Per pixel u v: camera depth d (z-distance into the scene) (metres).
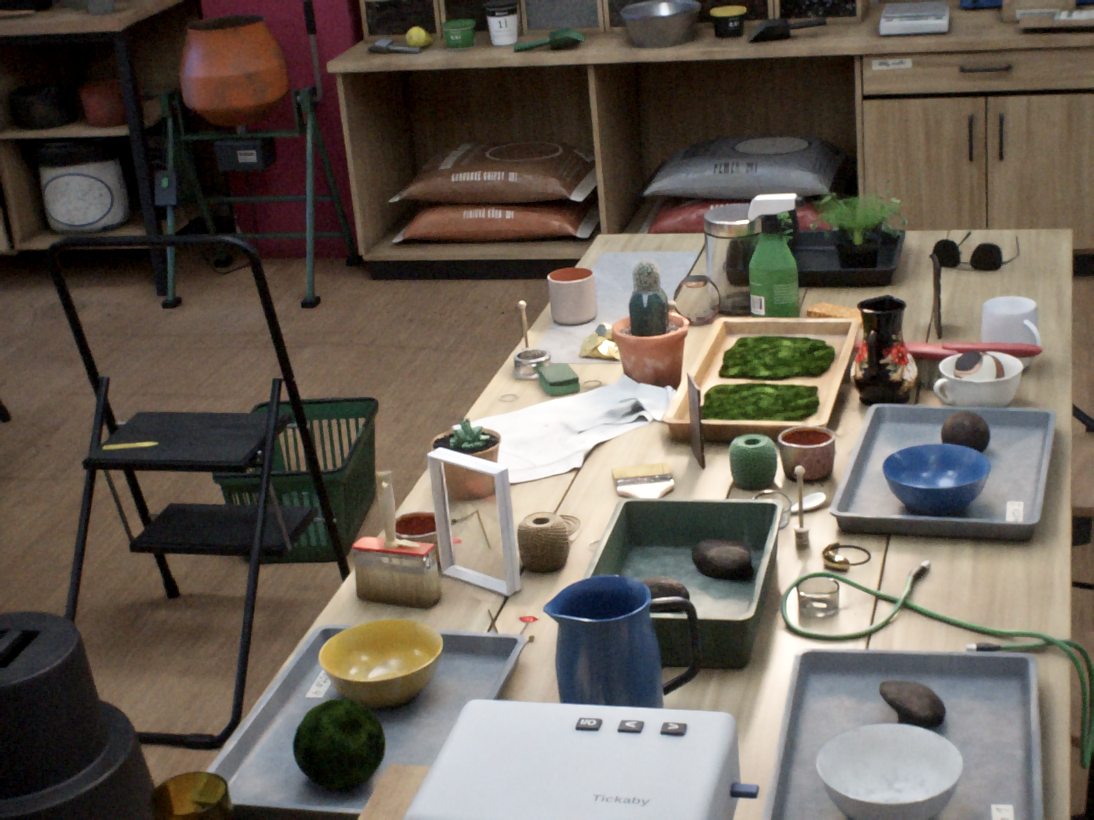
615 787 1.509
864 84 5.442
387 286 6.052
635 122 6.186
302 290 6.091
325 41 6.102
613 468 2.683
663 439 2.789
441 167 6.036
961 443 2.612
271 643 3.919
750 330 3.128
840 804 1.831
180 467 3.633
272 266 6.360
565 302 3.258
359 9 6.137
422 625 2.200
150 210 6.052
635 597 2.016
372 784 2.001
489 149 6.139
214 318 5.906
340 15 6.057
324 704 1.996
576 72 6.235
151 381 5.430
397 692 2.107
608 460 2.736
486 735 1.597
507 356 5.367
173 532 3.900
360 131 5.995
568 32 5.700
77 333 3.736
